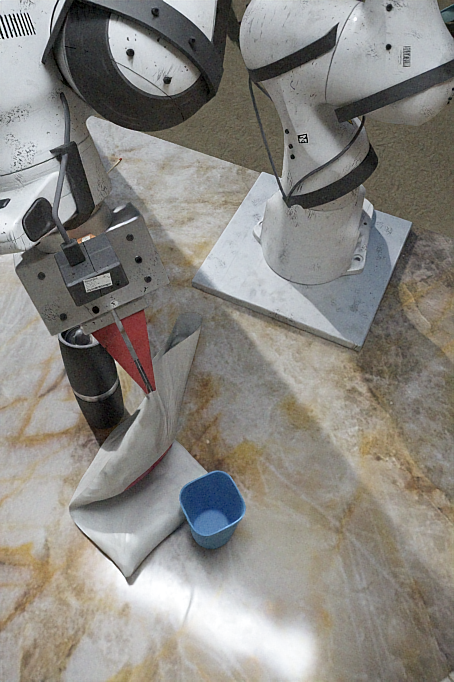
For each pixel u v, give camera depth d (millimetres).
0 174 452
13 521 752
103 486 707
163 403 661
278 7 676
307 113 738
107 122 1171
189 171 1104
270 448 815
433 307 952
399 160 2260
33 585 712
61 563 727
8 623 690
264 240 967
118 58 362
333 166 776
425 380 880
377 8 626
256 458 807
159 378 650
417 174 2222
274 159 2243
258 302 926
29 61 422
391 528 761
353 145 778
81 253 441
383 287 949
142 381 597
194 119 2354
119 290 532
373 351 904
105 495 715
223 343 904
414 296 963
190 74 381
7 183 455
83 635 685
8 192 457
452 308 952
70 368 695
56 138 449
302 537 752
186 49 366
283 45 680
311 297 934
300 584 722
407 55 638
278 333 917
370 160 799
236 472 795
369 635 694
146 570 725
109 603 704
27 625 689
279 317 920
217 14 383
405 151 2289
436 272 991
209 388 862
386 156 2270
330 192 805
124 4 350
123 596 709
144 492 761
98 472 709
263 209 1034
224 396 856
